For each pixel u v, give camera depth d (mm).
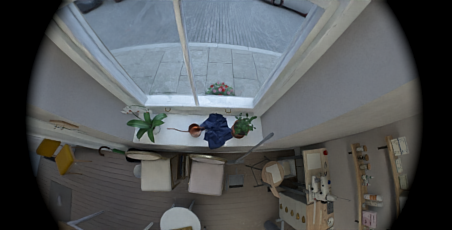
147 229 1094
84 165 1343
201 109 968
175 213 1082
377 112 282
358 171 713
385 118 371
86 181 1255
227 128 950
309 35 325
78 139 647
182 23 309
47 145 765
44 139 717
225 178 1694
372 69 186
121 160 1540
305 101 494
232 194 1612
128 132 772
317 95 417
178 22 302
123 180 1431
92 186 1256
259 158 1870
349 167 913
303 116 508
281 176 1351
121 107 685
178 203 1461
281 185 1673
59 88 243
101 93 493
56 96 233
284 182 1756
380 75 166
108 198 1261
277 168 1373
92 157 1435
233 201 1573
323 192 881
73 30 206
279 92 663
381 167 565
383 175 531
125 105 730
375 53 168
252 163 1827
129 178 1464
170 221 1034
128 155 886
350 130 634
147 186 1118
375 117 346
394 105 212
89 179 1284
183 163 1431
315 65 412
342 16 205
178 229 991
